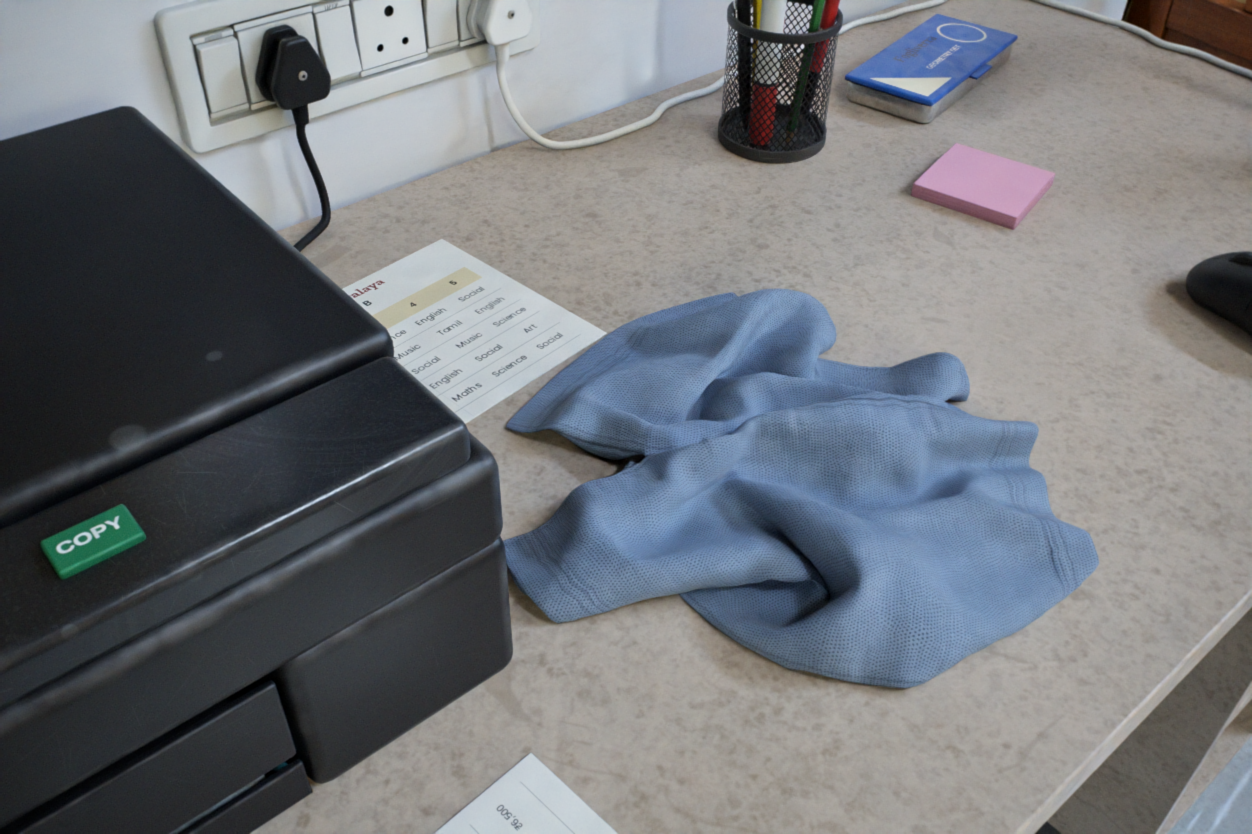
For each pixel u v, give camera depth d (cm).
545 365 64.4
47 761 33.3
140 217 47.5
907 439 55.8
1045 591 51.6
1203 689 94.4
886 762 45.5
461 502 39.8
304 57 67.9
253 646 36.6
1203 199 80.3
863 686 48.3
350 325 42.0
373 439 37.9
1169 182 82.1
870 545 49.2
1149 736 101.3
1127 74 96.2
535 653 49.3
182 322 42.0
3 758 32.1
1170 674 49.1
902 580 48.7
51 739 32.9
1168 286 71.8
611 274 71.8
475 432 60.1
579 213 77.3
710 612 50.6
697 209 78.0
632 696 47.7
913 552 49.8
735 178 81.4
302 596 36.9
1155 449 60.1
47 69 61.8
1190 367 65.5
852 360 65.4
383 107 77.2
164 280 44.1
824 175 82.0
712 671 48.7
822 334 63.7
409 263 72.1
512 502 56.2
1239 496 57.5
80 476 36.3
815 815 43.7
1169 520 56.1
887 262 73.4
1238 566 53.9
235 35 67.3
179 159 51.3
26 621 31.9
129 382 39.3
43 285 43.7
